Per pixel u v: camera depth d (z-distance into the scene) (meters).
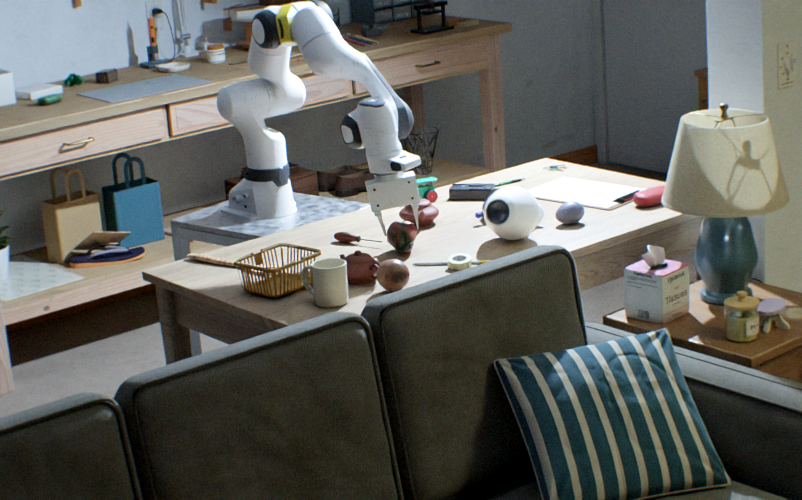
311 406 3.148
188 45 6.136
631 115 7.550
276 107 4.445
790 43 3.986
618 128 7.635
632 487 3.241
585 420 3.283
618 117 7.618
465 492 3.427
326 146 6.725
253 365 3.073
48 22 5.784
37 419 2.808
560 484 3.225
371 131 3.912
